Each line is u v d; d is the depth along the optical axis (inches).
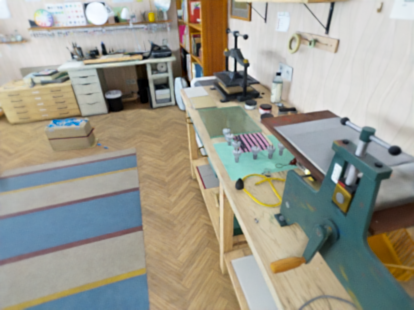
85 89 137.20
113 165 100.80
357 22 39.43
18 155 110.58
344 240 20.29
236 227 58.03
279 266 23.68
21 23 138.41
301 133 31.89
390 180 19.11
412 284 23.78
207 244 67.58
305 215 25.66
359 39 39.56
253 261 52.60
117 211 78.85
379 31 36.02
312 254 23.03
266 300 45.77
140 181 91.86
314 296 23.11
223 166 41.25
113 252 66.07
